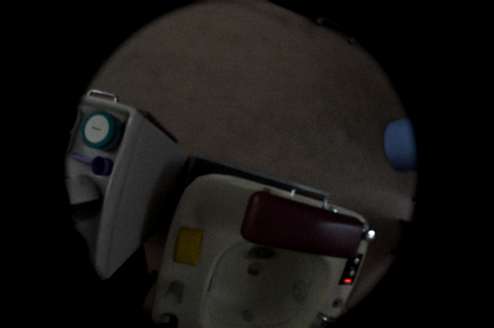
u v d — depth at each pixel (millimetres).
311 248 368
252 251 641
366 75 1162
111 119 250
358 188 1109
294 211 364
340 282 501
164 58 891
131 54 853
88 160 258
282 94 1017
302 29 1065
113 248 301
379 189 1150
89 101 253
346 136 1099
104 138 248
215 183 438
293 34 1048
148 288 724
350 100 1116
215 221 436
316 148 1051
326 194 933
